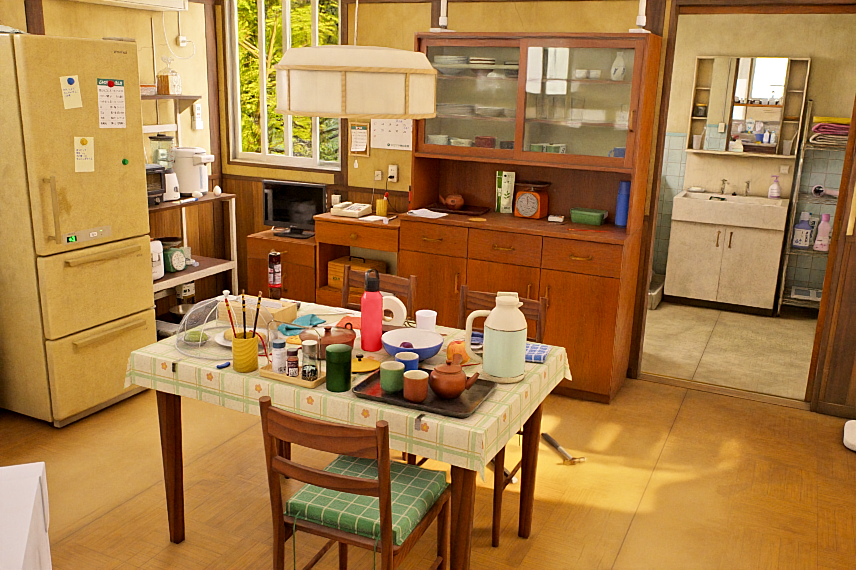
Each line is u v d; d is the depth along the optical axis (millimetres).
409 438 2196
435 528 2968
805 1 3738
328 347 2337
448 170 4728
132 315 3944
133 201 3833
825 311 4126
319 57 2243
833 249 4043
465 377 2297
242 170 5420
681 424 3944
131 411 3899
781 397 4326
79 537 2842
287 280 4986
